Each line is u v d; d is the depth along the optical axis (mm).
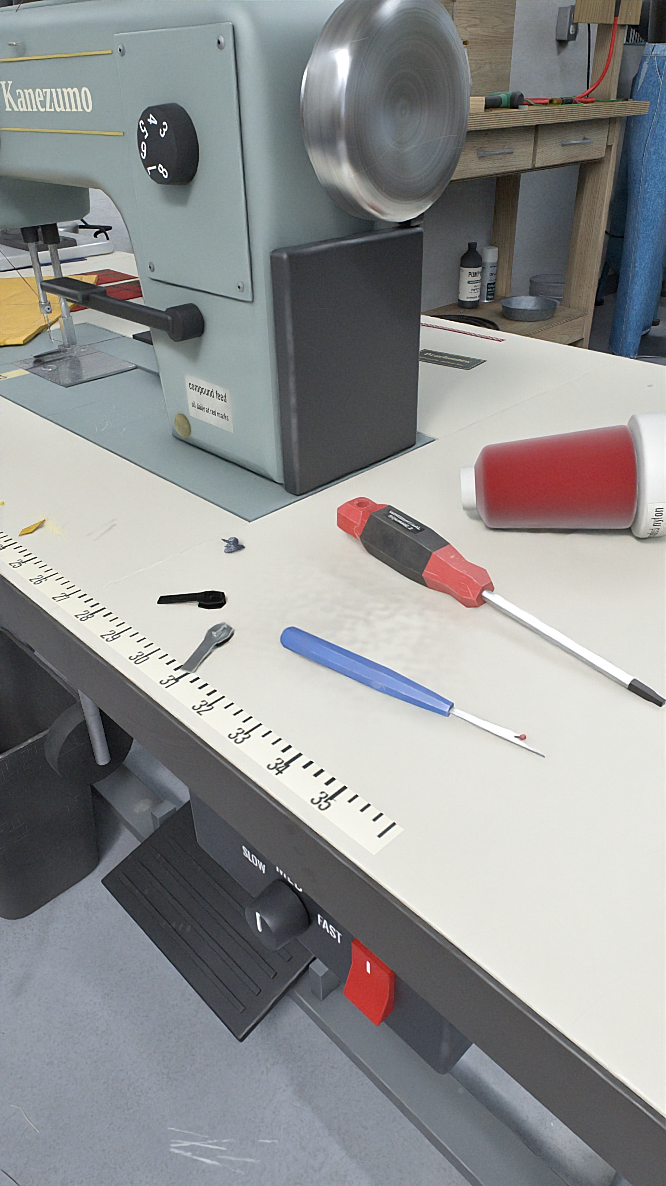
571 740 325
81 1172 861
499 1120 827
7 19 546
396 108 403
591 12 2534
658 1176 216
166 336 551
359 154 389
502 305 3008
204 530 485
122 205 528
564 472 435
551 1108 242
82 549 469
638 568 436
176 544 471
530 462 441
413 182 421
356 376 514
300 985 955
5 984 1044
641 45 3303
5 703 1253
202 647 379
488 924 256
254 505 512
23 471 566
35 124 566
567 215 3660
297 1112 906
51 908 1139
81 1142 886
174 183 462
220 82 416
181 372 555
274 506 510
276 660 375
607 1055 221
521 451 446
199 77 426
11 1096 928
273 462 524
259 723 338
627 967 242
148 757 1390
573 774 309
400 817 293
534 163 2507
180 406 573
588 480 432
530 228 3502
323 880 296
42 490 539
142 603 419
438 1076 864
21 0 585
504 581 428
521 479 441
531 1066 241
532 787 304
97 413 663
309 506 509
